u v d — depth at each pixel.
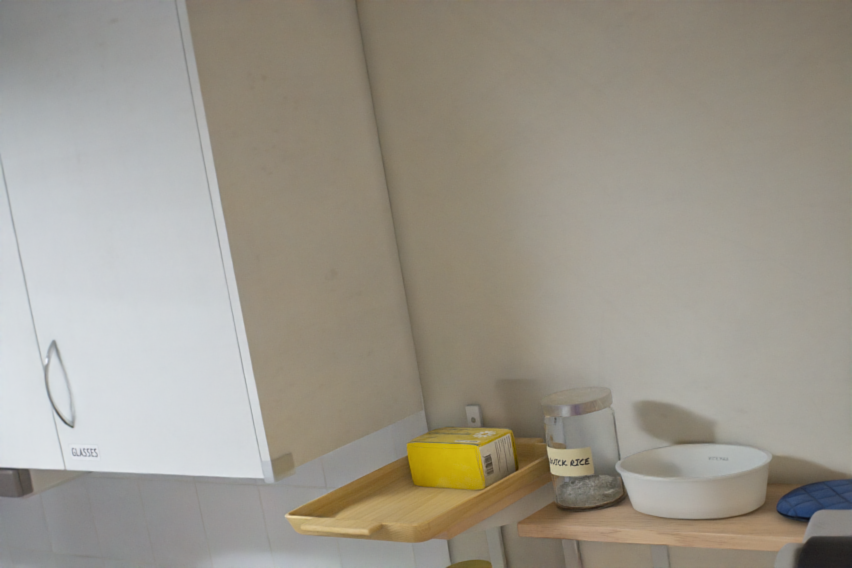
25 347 2.065
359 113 1.947
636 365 1.837
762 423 1.751
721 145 1.682
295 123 1.848
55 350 2.023
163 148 1.780
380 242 1.984
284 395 1.836
